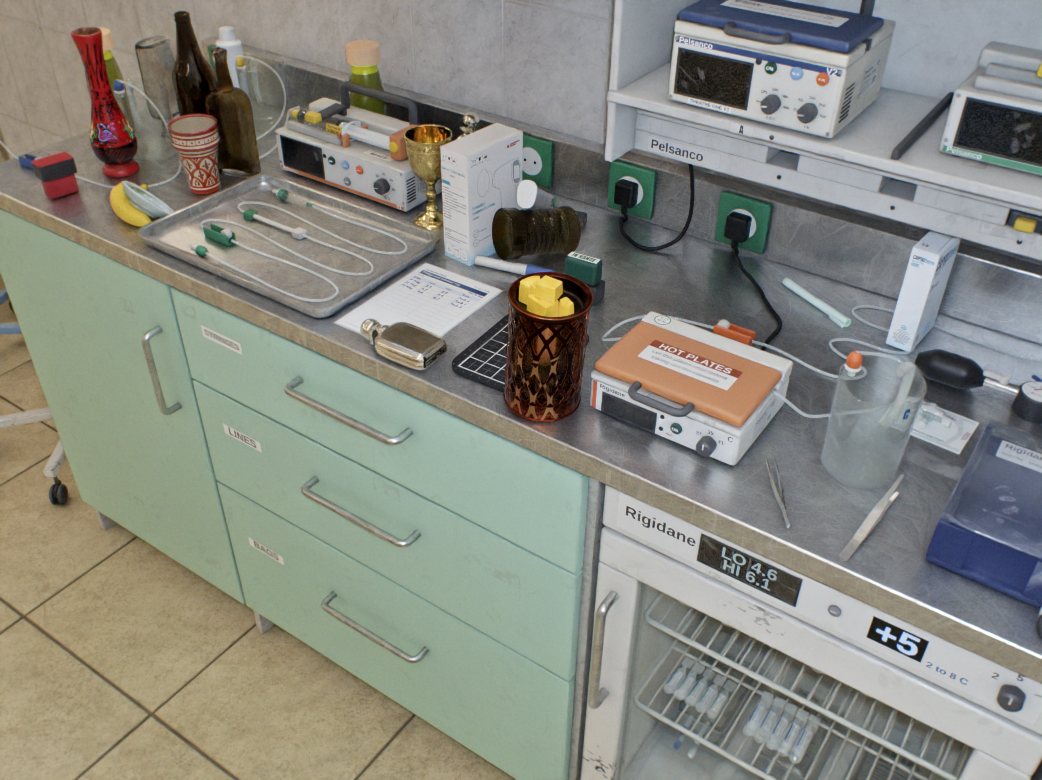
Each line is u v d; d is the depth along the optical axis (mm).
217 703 1927
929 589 1000
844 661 1119
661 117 1334
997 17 1194
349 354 1337
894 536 1060
